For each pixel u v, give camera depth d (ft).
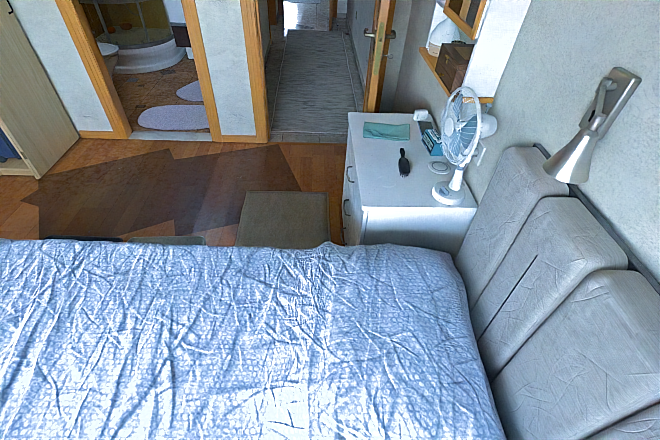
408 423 2.521
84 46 8.100
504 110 3.980
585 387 2.227
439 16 5.146
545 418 2.598
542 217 2.693
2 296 3.617
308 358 3.006
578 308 2.299
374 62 5.915
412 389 2.664
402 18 7.966
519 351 2.951
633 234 2.395
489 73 3.994
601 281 2.158
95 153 9.187
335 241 7.304
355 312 3.134
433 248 4.957
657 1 2.266
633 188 2.398
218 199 8.098
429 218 4.537
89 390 3.010
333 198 8.329
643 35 2.351
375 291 3.300
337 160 9.521
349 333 2.978
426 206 4.397
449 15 4.369
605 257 2.277
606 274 2.172
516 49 3.770
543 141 3.311
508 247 3.252
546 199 2.719
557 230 2.527
